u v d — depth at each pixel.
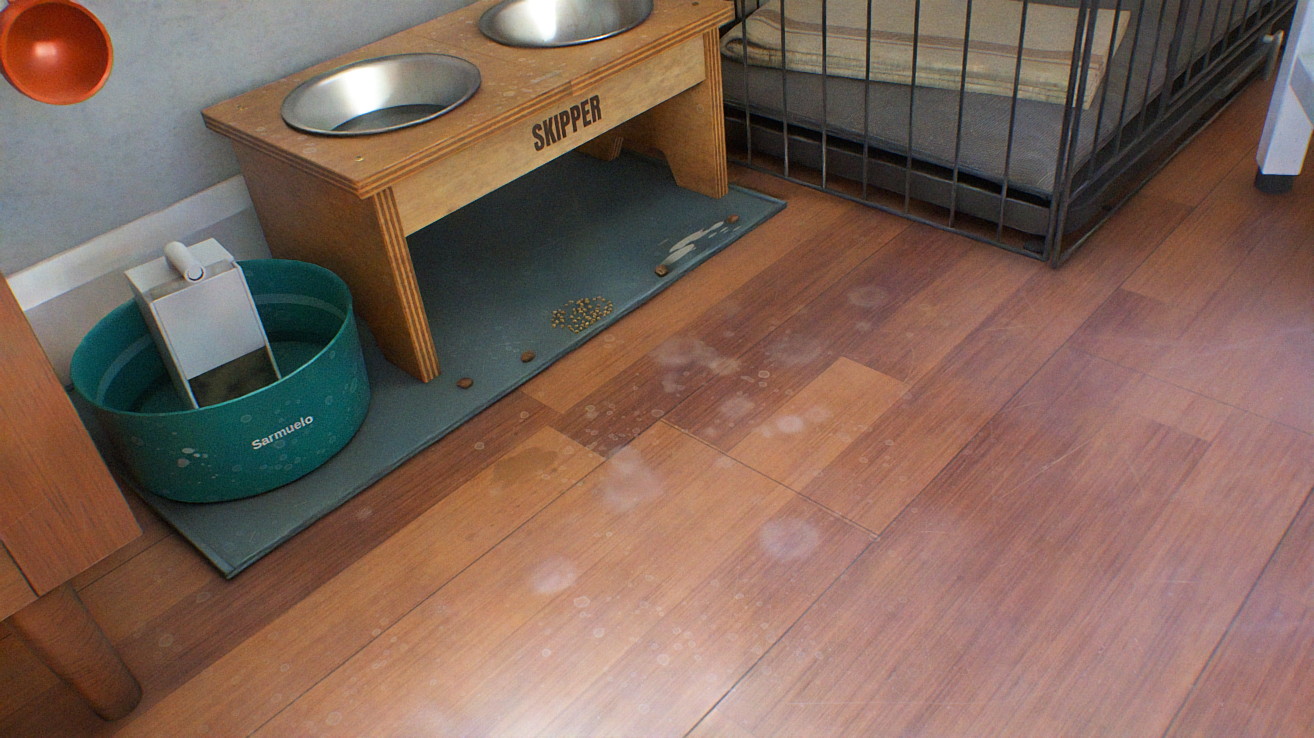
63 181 0.855
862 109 1.089
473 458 0.784
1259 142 1.059
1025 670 0.596
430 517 0.738
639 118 1.080
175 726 0.618
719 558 0.683
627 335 0.892
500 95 0.831
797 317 0.890
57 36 0.763
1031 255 0.913
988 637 0.616
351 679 0.633
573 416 0.813
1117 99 1.046
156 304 0.750
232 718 0.619
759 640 0.629
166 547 0.739
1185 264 0.900
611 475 0.756
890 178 1.006
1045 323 0.852
